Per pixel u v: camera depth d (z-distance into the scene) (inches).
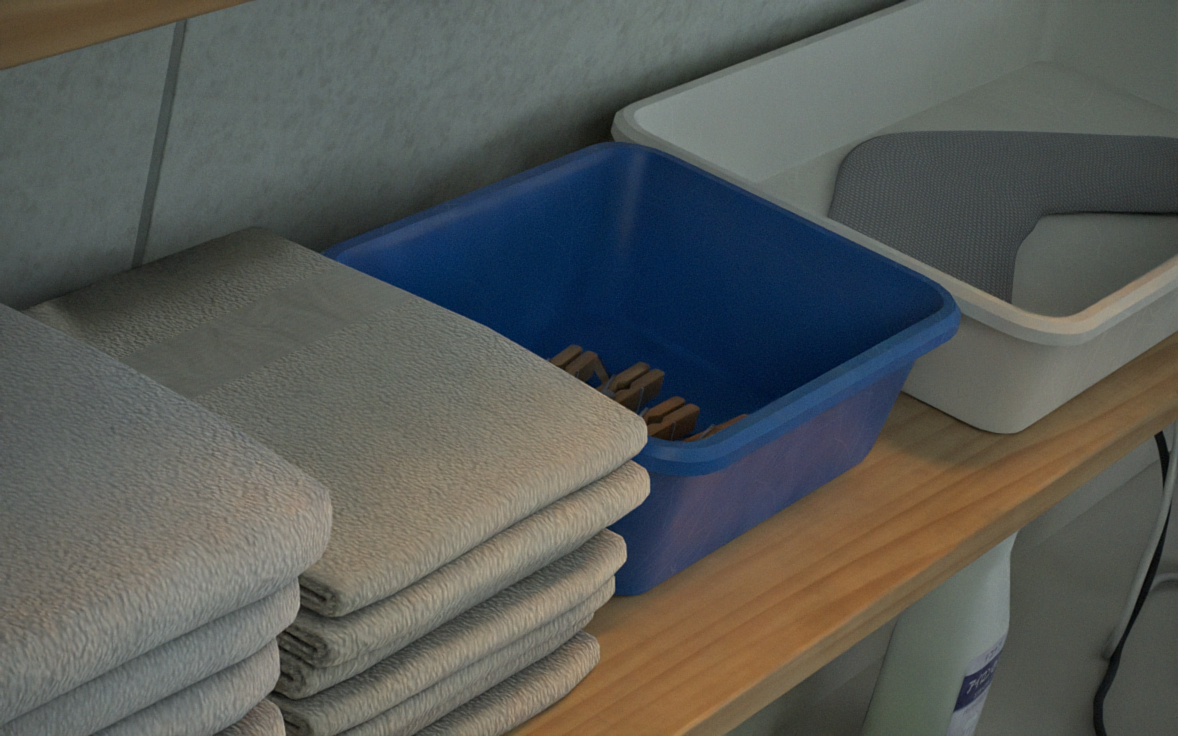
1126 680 80.33
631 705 41.65
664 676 42.47
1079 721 78.04
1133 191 61.14
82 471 31.47
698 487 43.46
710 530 44.87
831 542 46.77
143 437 32.33
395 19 47.98
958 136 61.71
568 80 53.42
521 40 51.48
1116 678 80.31
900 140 60.85
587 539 40.56
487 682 39.76
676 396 48.58
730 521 45.38
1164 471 78.71
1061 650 80.93
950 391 51.08
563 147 54.31
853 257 49.31
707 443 42.47
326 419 38.62
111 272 44.60
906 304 48.94
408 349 40.67
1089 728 77.85
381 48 48.01
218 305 40.81
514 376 40.65
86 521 30.66
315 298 41.47
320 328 40.72
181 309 40.51
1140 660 81.40
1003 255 57.01
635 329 51.40
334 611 35.61
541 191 49.14
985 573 71.44
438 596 36.98
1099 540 86.73
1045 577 84.17
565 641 41.40
